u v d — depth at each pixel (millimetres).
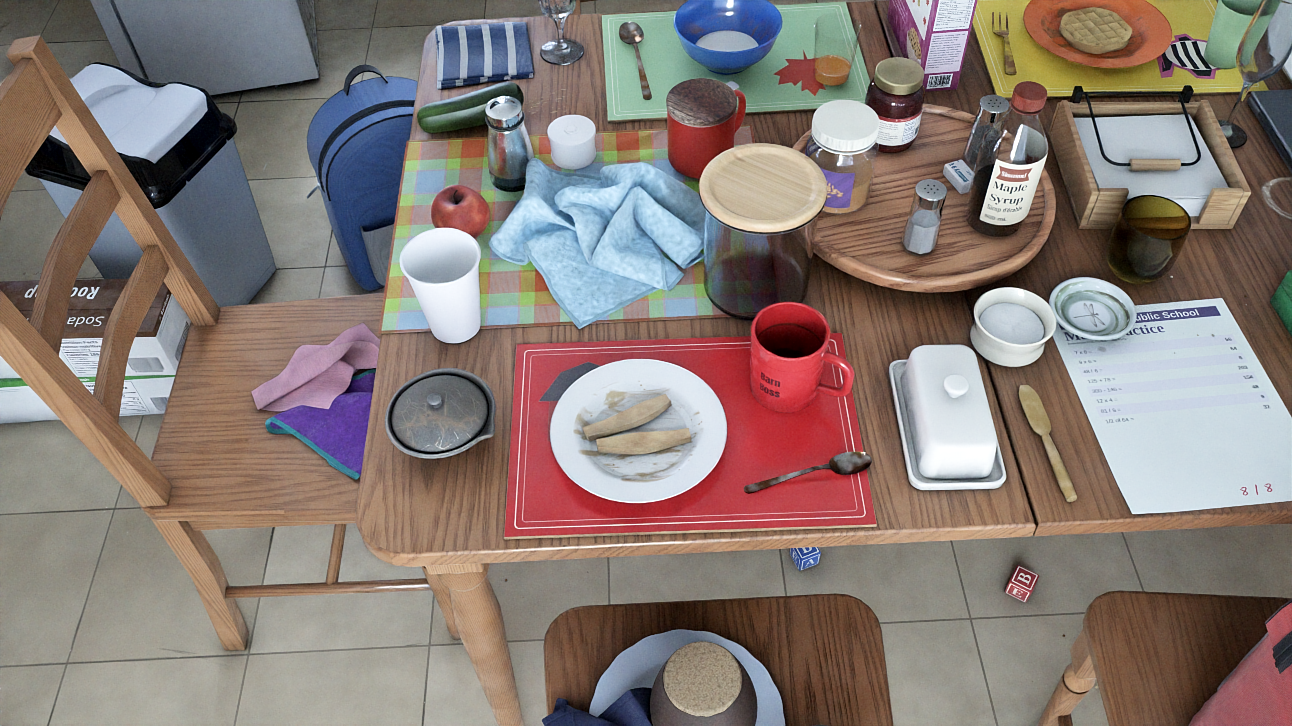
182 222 2093
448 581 1284
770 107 1554
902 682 1803
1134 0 1663
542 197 1412
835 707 1316
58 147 2013
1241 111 1528
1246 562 1925
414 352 1290
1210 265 1345
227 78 2796
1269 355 1254
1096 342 1272
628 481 1145
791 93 1573
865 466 1163
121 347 1507
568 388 1220
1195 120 1465
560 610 1901
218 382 1657
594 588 1926
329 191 2152
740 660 1341
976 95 1566
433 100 1592
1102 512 1130
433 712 1792
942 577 1922
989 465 1141
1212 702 1186
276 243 2495
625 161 1494
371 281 2355
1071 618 1867
